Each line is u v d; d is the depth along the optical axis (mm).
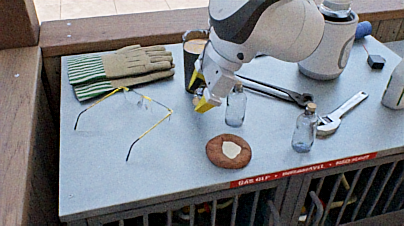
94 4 3648
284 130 752
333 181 1358
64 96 824
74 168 657
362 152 707
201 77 739
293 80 897
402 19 1263
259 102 824
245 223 1278
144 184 633
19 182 604
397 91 785
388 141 733
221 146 695
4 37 927
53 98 1082
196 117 777
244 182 656
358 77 915
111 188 624
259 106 812
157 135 731
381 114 801
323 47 838
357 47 1037
